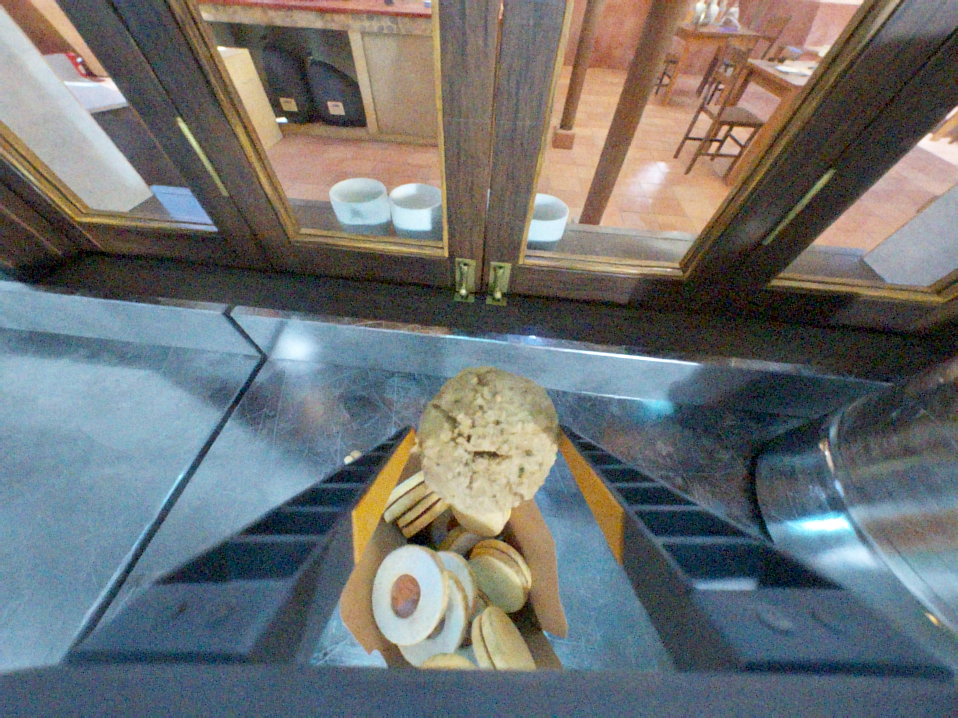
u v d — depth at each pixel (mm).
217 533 337
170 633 52
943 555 222
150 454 386
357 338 412
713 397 431
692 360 378
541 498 369
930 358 444
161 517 352
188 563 67
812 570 62
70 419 410
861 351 448
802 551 312
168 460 382
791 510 324
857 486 272
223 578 73
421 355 428
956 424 224
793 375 373
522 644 202
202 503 355
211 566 71
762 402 427
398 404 438
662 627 67
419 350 418
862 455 275
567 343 388
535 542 220
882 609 262
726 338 455
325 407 432
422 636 178
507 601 225
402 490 230
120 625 53
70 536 332
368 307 470
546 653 207
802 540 312
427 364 445
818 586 61
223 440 399
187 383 448
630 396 453
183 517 346
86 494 357
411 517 238
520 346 387
